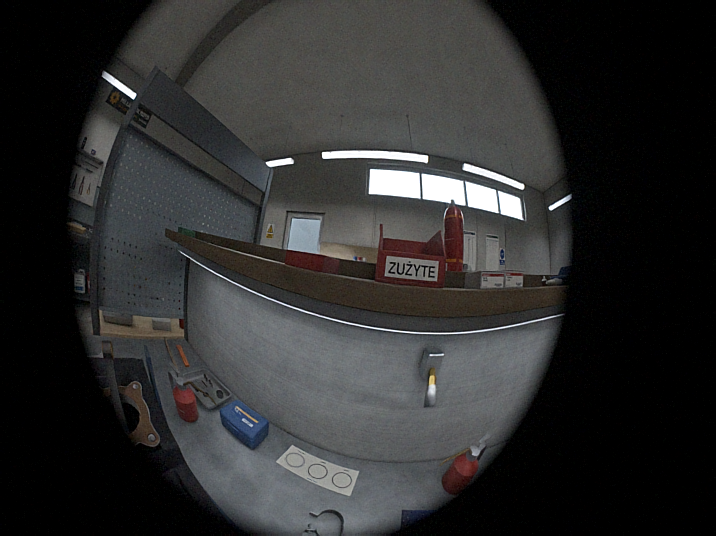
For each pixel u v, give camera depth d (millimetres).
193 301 582
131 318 336
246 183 4363
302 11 952
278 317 410
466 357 215
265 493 104
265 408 372
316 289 222
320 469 206
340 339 345
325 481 166
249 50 1404
